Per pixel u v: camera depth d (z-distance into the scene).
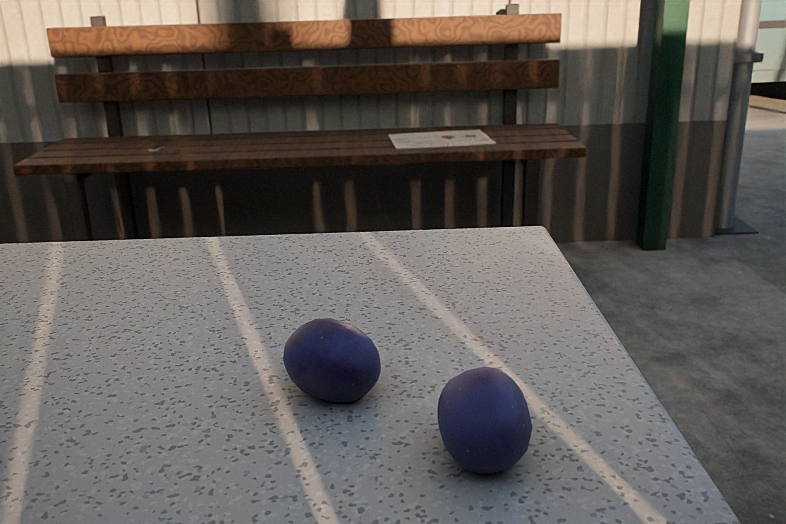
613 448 0.322
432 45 2.467
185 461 0.322
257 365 0.399
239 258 0.551
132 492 0.304
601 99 2.638
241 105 2.617
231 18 2.521
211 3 2.504
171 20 2.519
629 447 0.323
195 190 2.711
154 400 0.369
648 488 0.297
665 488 0.297
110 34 2.434
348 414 0.352
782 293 2.324
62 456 0.328
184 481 0.309
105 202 2.719
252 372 0.392
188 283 0.509
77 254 0.569
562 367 0.388
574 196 2.750
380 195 2.732
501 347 0.411
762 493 1.456
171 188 2.707
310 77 2.493
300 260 0.544
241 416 0.353
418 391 0.370
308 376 0.352
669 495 0.293
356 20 2.437
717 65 2.608
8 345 0.430
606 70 2.605
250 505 0.294
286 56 2.566
